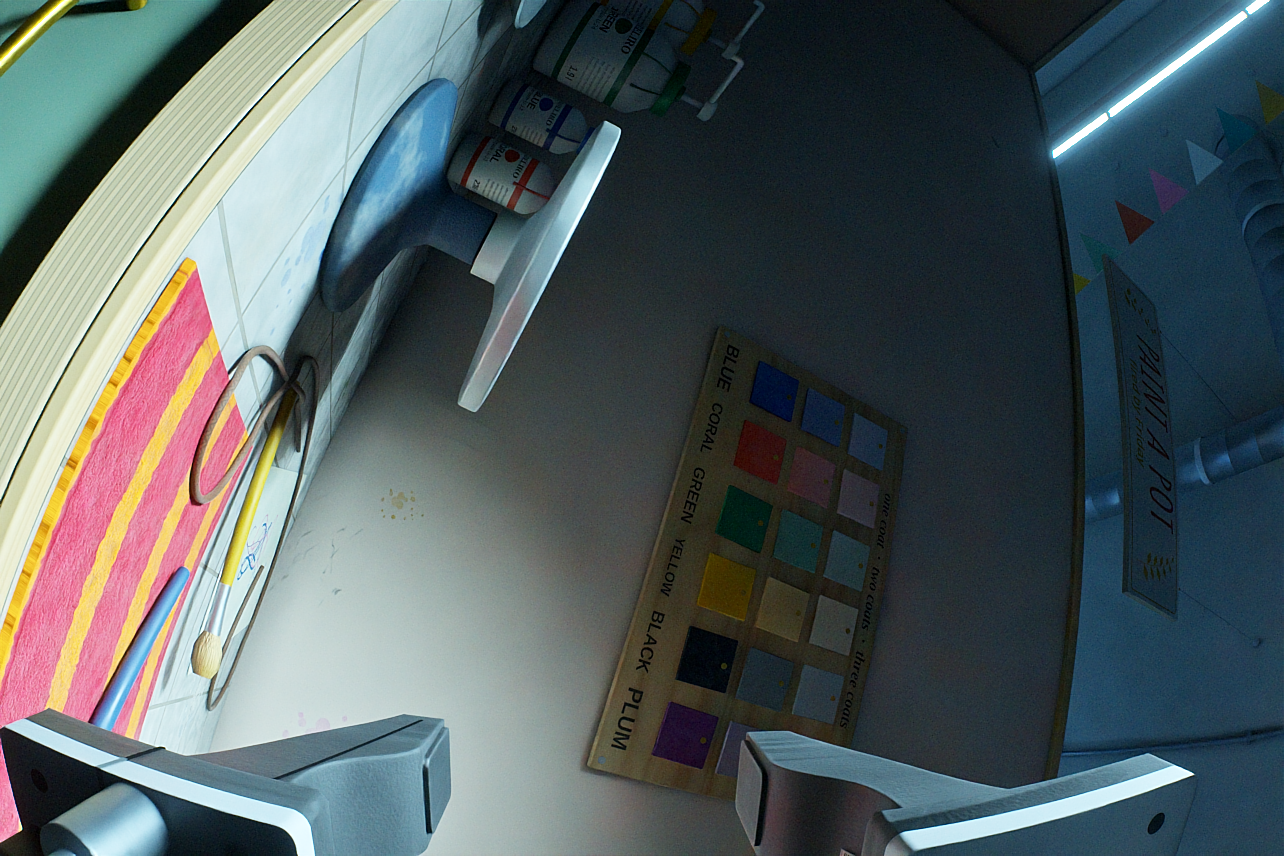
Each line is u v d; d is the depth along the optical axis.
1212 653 1.894
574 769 0.729
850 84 1.419
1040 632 1.113
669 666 0.807
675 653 0.816
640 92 0.800
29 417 0.139
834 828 0.096
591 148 0.377
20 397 0.139
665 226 1.044
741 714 0.822
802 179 1.218
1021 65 2.012
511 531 0.798
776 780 0.105
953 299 1.295
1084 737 2.270
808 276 1.135
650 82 0.794
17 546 0.133
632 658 0.793
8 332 0.141
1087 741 2.245
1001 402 1.258
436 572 0.746
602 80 0.792
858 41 1.520
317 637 0.666
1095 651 2.444
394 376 0.799
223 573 0.360
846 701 0.888
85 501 0.168
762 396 0.990
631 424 0.909
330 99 0.249
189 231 0.184
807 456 0.988
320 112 0.247
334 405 0.660
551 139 0.716
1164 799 0.056
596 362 0.918
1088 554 2.726
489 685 0.727
